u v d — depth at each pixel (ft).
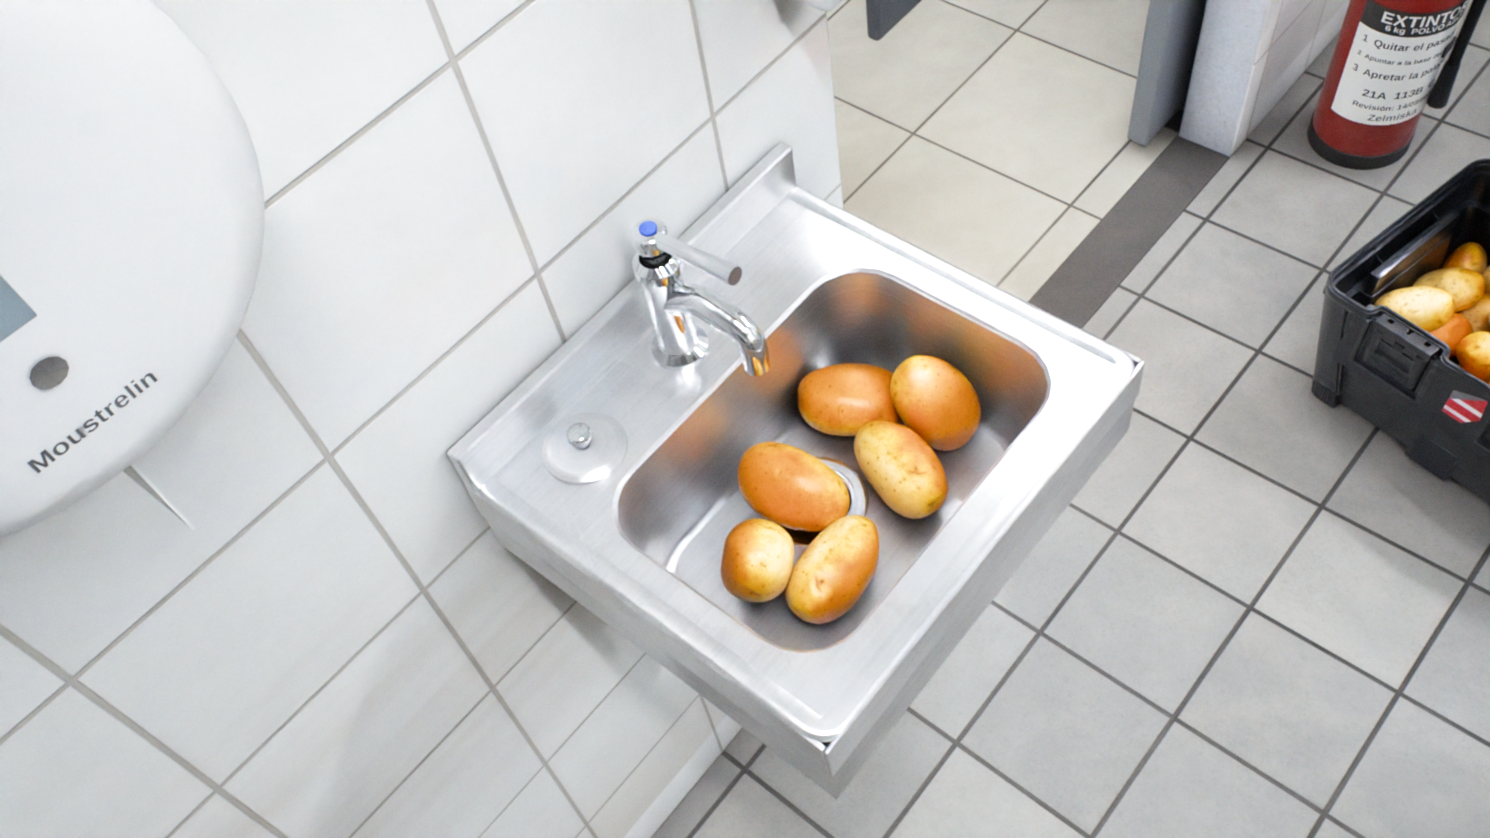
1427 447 6.189
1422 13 6.560
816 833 5.656
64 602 2.616
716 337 3.589
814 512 3.536
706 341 3.559
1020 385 3.567
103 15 1.680
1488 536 6.094
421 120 2.703
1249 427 6.553
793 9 3.525
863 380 3.721
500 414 3.325
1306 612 5.978
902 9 3.236
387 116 2.630
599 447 3.392
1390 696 5.727
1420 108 7.133
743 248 3.764
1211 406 6.646
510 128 2.911
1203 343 6.869
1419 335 5.758
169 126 1.802
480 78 2.772
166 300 1.933
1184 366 6.801
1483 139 7.435
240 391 2.687
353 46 2.489
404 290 2.902
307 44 2.410
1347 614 5.953
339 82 2.503
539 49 2.863
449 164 2.822
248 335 2.632
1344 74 7.049
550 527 3.295
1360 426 6.489
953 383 3.581
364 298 2.822
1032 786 5.668
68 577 2.593
